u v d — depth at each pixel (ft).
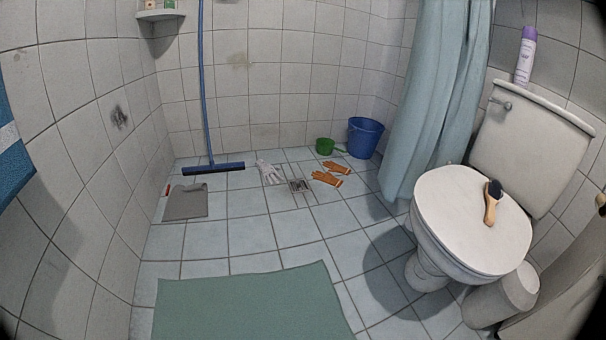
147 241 2.077
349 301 1.686
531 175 1.002
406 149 1.928
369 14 3.358
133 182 2.053
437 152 2.195
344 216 2.833
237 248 2.253
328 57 3.712
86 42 0.997
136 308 1.257
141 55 2.238
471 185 1.298
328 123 4.576
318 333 1.372
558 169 0.673
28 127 0.484
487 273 0.618
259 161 3.863
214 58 3.137
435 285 1.560
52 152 0.736
